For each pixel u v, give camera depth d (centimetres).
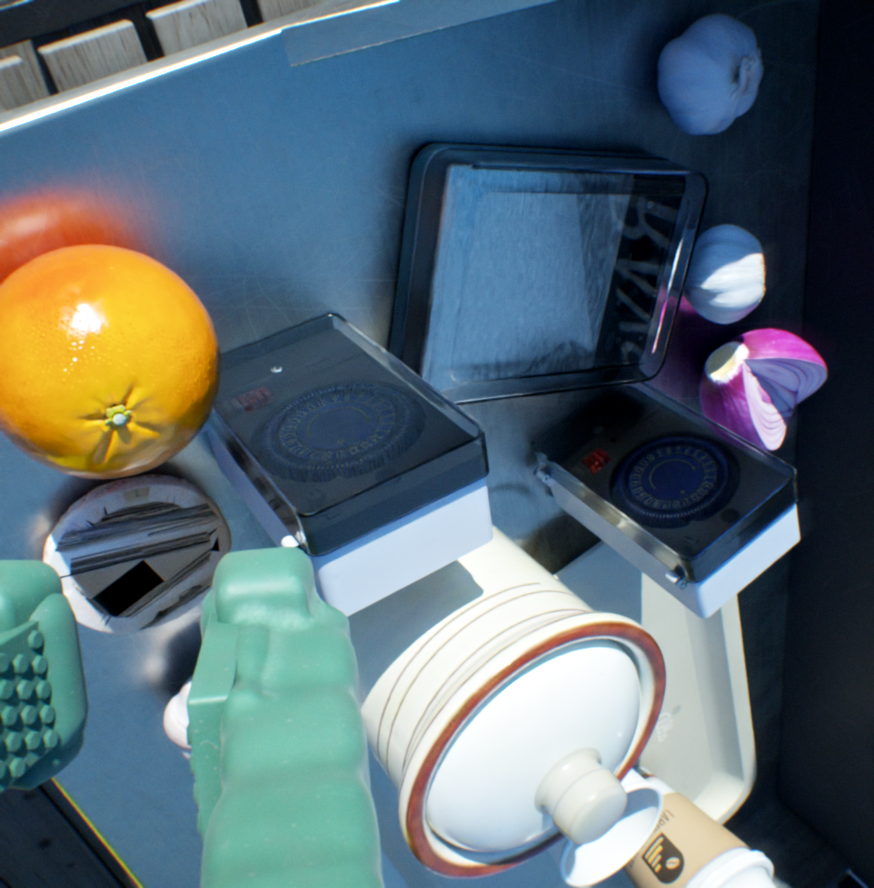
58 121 30.9
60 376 27.8
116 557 38.0
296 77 34.4
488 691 32.6
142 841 48.2
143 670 43.2
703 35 40.4
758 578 69.8
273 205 36.2
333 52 34.0
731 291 46.3
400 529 30.9
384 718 36.2
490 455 48.8
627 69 42.1
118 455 29.8
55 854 170.5
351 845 8.5
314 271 38.4
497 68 38.6
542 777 34.6
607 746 36.2
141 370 28.6
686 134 45.8
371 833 8.9
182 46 67.2
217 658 12.4
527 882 71.6
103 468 30.1
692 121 41.7
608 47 41.0
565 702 34.1
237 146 34.4
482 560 38.7
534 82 39.9
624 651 37.2
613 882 78.7
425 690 34.7
